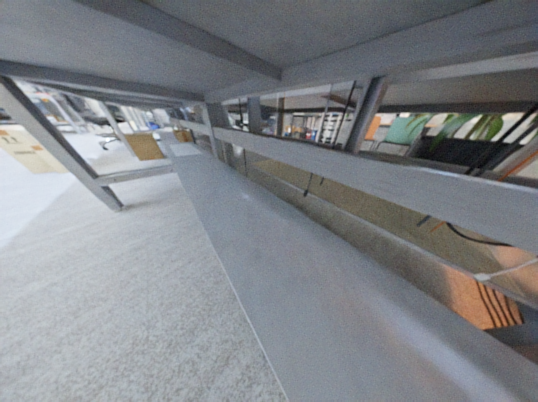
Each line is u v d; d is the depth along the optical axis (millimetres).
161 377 323
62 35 269
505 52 158
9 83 490
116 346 362
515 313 483
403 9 161
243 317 430
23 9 203
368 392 179
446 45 172
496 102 570
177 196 1047
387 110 837
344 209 570
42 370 322
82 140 2701
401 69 220
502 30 144
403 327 241
